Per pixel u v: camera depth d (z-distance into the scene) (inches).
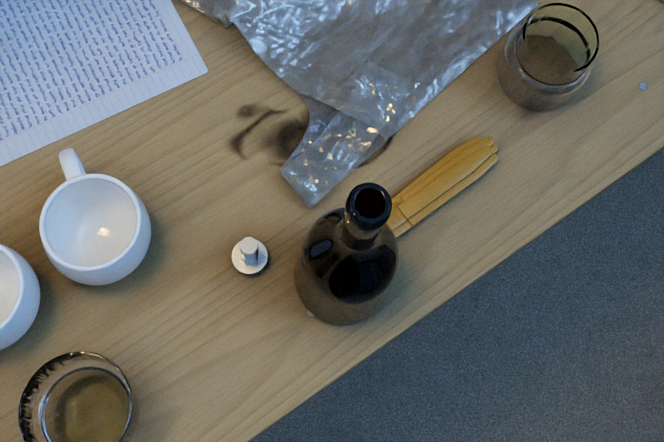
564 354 67.83
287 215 34.73
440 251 34.61
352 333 33.30
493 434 65.45
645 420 66.50
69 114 35.59
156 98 36.09
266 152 35.58
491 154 35.68
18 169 34.69
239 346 32.87
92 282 31.35
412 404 65.83
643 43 38.41
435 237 34.80
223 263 33.91
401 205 34.47
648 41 38.46
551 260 70.35
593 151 36.50
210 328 33.03
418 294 33.97
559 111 37.03
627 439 65.93
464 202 35.38
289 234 34.47
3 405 31.63
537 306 68.99
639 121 37.10
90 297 33.14
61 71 36.21
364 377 66.29
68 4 37.29
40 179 34.60
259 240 34.31
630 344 68.42
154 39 36.98
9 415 31.53
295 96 36.51
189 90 36.30
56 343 32.49
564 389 66.91
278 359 32.79
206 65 36.74
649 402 66.98
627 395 67.05
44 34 36.74
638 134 36.89
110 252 33.49
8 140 35.05
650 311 69.42
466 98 36.97
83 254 33.31
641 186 73.03
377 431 65.00
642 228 71.76
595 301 69.42
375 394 65.91
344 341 33.17
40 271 33.36
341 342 33.15
